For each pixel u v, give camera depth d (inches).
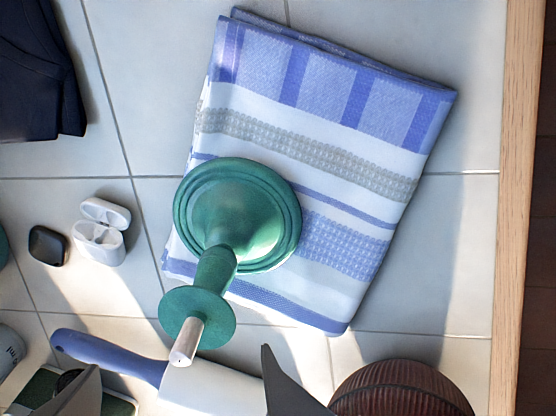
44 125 18.66
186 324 14.06
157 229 20.54
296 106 16.32
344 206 17.77
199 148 17.57
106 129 19.00
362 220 17.77
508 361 19.67
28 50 17.85
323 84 15.76
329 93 15.87
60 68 17.81
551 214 54.87
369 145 16.53
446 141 16.52
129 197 20.14
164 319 14.69
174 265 19.84
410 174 16.69
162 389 21.67
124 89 18.12
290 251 18.47
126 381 25.02
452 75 15.60
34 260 22.73
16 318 24.69
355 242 18.09
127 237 21.05
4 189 21.30
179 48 17.04
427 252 18.44
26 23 17.45
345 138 16.66
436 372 19.09
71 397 8.30
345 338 20.97
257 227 17.52
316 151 17.01
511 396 20.39
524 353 63.34
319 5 15.52
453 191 17.22
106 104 18.54
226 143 17.50
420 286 19.12
